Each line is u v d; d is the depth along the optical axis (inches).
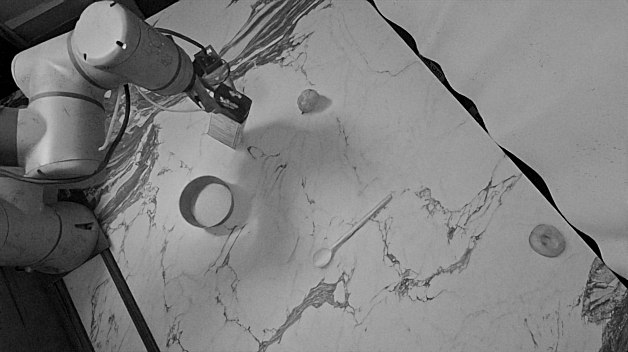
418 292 35.30
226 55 43.79
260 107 41.63
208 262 36.81
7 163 18.37
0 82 45.28
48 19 54.44
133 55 19.29
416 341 34.06
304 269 36.29
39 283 62.94
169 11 45.95
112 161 40.34
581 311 34.31
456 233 36.79
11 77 47.10
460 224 37.04
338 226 37.40
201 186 38.76
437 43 39.50
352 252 36.60
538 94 31.13
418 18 40.59
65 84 19.77
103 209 38.79
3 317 52.42
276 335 34.62
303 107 39.48
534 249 35.61
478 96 39.47
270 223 37.74
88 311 35.84
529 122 33.46
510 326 34.15
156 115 41.79
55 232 32.00
